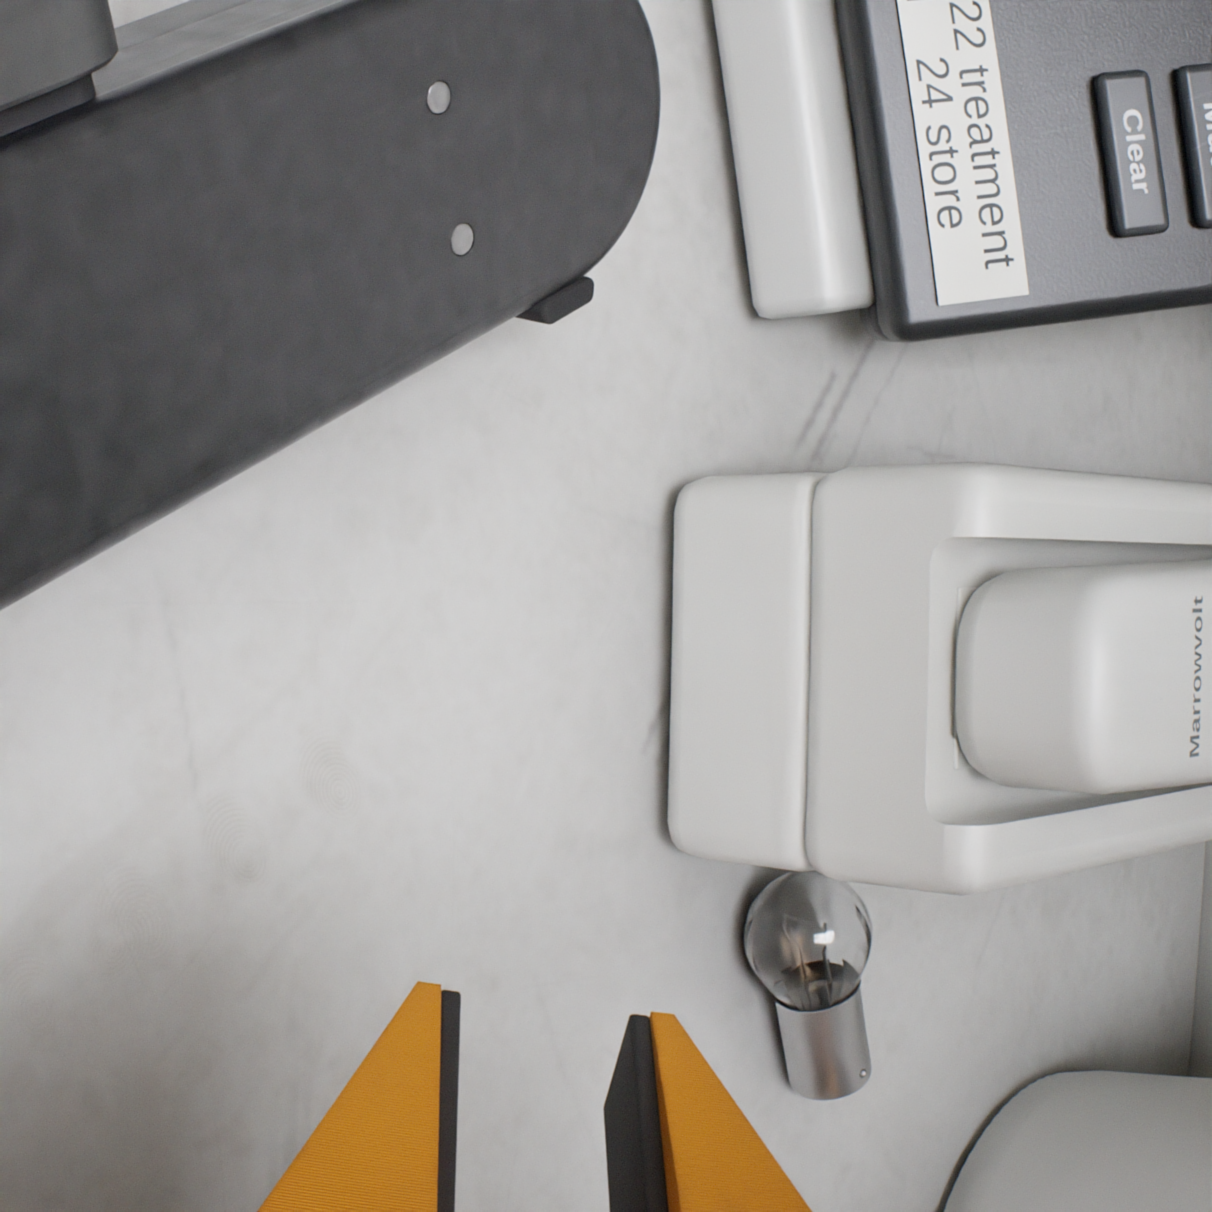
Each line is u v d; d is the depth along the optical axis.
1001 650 0.277
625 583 0.326
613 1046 0.318
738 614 0.314
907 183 0.335
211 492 0.274
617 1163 0.170
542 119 0.268
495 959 0.303
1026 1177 0.364
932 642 0.284
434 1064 0.166
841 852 0.293
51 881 0.254
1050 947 0.406
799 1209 0.151
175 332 0.229
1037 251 0.336
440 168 0.255
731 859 0.313
